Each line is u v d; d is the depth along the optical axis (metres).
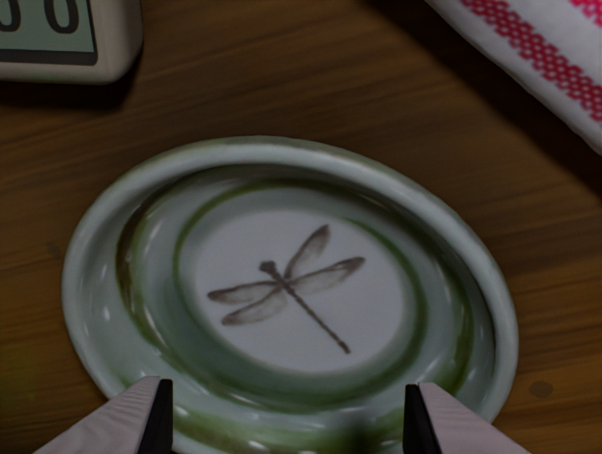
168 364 0.274
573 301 0.258
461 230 0.223
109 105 0.249
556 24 0.197
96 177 0.261
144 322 0.268
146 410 0.176
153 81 0.243
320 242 0.249
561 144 0.235
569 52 0.200
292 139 0.221
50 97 0.250
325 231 0.247
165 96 0.245
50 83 0.248
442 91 0.233
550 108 0.214
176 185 0.240
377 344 0.264
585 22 0.195
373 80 0.234
